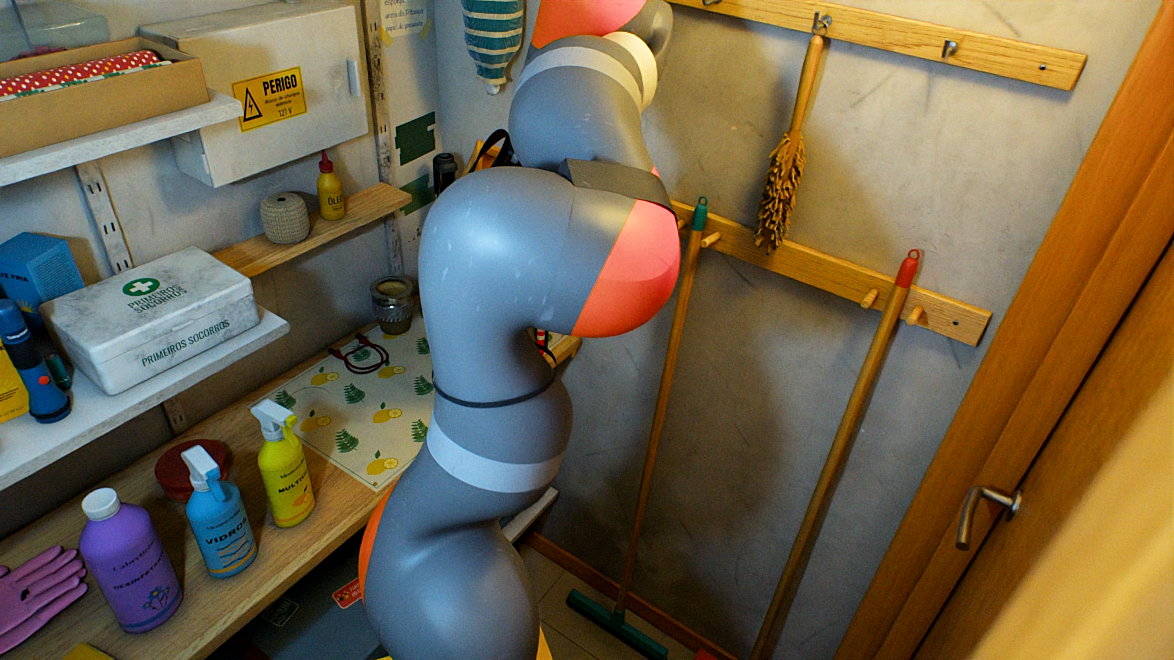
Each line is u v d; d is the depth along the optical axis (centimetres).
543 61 72.6
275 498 112.2
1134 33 86.0
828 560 153.0
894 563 131.8
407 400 142.2
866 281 117.7
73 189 102.1
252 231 129.1
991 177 101.8
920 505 122.8
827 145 112.6
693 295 140.7
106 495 90.7
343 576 152.7
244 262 121.2
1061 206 90.9
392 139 148.2
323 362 149.5
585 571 206.1
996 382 105.6
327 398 141.1
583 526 198.4
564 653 191.4
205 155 106.3
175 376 93.5
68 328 88.1
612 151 66.8
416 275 171.0
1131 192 85.8
